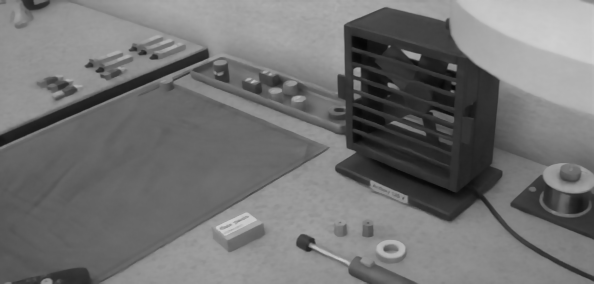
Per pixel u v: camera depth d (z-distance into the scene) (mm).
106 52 1175
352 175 788
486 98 699
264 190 787
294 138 884
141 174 822
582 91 233
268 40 1066
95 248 699
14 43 1242
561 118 775
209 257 685
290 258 680
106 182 808
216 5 1119
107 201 773
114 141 895
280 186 793
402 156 772
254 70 1058
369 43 766
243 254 688
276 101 967
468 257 670
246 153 856
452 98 713
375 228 718
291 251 690
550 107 780
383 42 703
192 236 716
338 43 969
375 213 741
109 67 1102
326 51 991
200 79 1043
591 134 756
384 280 624
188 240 710
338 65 985
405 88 747
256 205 761
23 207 767
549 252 670
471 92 671
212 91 1019
